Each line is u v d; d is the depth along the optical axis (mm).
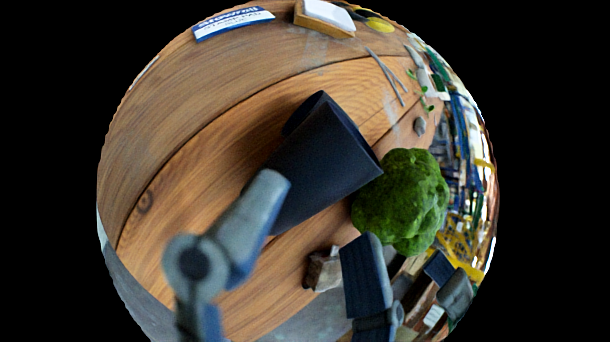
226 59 112
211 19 53
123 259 91
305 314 1542
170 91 95
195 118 119
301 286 219
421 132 270
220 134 135
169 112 103
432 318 1130
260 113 147
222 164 142
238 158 148
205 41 87
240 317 185
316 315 1638
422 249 138
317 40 145
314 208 103
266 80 139
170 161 117
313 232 206
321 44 150
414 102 275
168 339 786
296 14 90
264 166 108
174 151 119
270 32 117
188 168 128
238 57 117
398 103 242
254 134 149
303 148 82
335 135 71
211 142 133
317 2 76
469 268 1129
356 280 67
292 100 157
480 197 2234
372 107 210
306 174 86
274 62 136
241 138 145
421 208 125
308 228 201
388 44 208
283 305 214
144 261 113
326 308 1682
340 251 86
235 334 188
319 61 157
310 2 78
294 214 107
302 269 212
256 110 144
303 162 84
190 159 127
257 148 154
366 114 207
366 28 170
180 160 122
